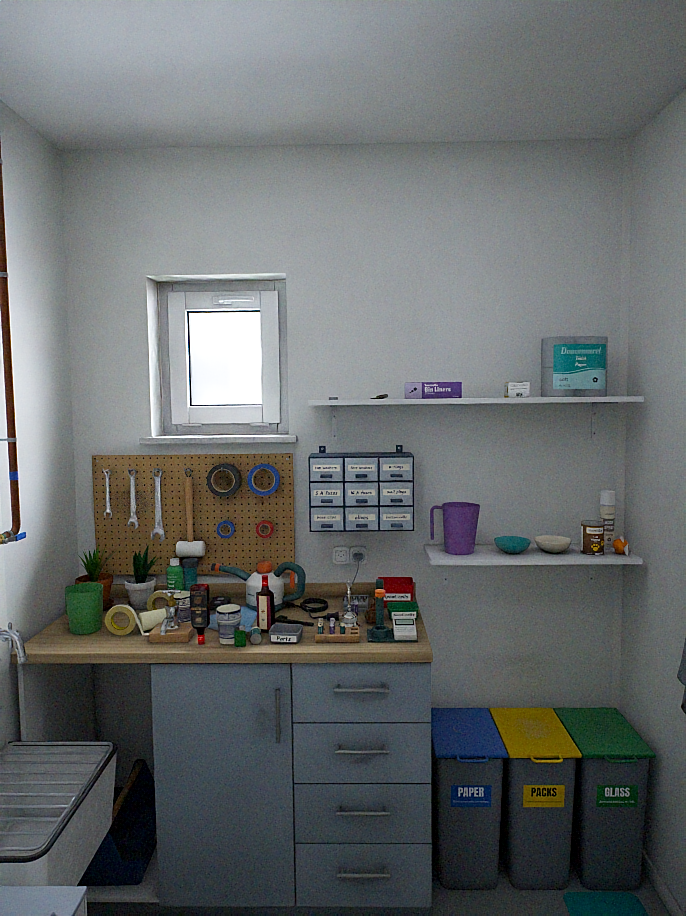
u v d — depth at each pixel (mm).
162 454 2280
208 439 2222
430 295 2217
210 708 1823
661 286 1971
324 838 1847
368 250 2209
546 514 2269
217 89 1790
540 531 2275
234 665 1811
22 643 1544
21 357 1935
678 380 1874
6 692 1833
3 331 1706
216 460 2255
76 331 2251
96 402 2269
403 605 2101
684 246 1832
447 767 1993
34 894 1257
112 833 2140
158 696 1823
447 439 2255
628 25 1505
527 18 1473
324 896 1861
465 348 2229
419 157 2180
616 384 2228
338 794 1836
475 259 2204
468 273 2208
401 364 2237
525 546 2100
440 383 2092
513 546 2091
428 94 1835
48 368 2104
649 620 2076
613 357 2221
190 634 1893
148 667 2335
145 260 2226
